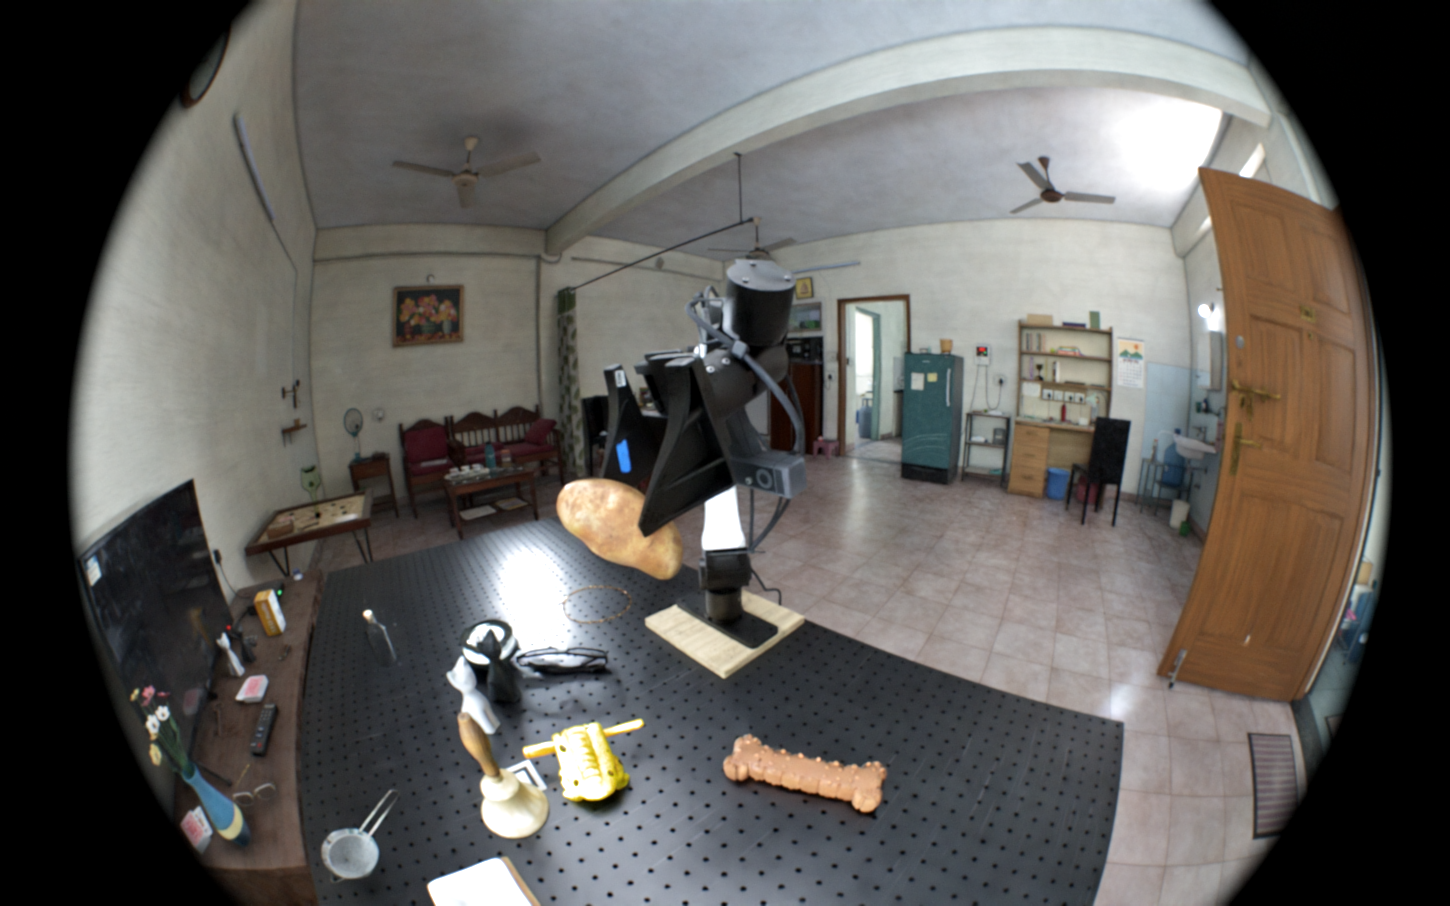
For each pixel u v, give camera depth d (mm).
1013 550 2394
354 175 1734
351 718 352
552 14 1028
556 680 546
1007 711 422
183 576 278
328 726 315
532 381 4559
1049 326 3264
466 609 711
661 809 341
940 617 1782
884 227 4458
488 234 3685
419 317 3392
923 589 2064
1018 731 380
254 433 1143
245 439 1015
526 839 273
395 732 363
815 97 1751
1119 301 2764
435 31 825
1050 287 3306
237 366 899
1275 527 492
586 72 1589
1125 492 3049
